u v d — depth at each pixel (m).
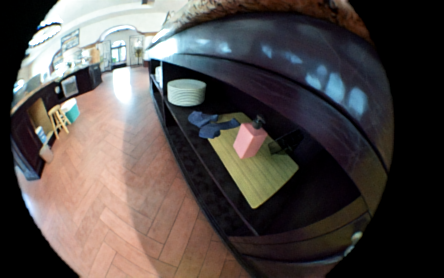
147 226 0.447
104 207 0.438
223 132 0.543
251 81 0.140
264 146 0.487
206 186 0.633
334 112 0.053
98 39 2.818
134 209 0.515
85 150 0.753
